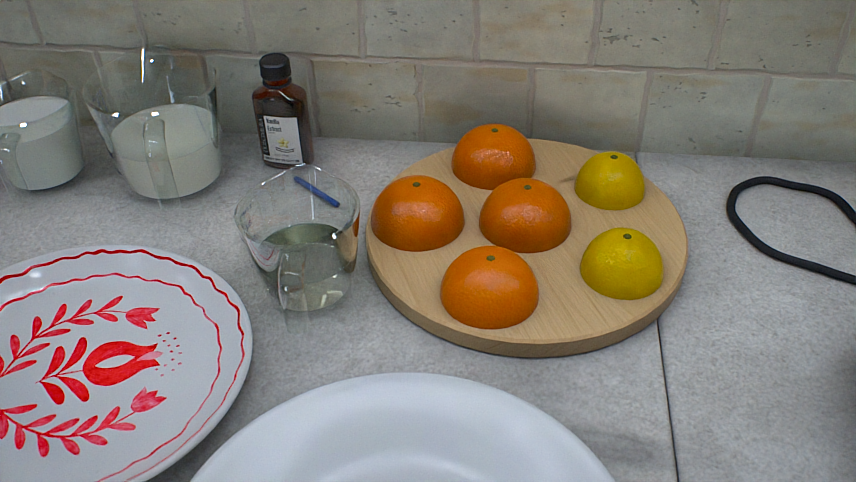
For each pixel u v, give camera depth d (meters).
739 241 0.688
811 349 0.597
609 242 0.614
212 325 0.611
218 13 0.744
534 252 0.653
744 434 0.542
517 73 0.749
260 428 0.523
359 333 0.616
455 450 0.522
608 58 0.731
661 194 0.708
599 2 0.699
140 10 0.750
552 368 0.588
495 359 0.595
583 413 0.557
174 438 0.535
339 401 0.540
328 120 0.803
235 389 0.544
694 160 0.776
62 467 0.522
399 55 0.751
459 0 0.712
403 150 0.796
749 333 0.610
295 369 0.591
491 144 0.711
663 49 0.720
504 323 0.590
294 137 0.749
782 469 0.522
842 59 0.708
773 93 0.734
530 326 0.594
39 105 0.755
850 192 0.735
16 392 0.568
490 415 0.531
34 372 0.581
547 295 0.617
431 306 0.611
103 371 0.580
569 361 0.592
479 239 0.667
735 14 0.693
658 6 0.696
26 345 0.601
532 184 0.662
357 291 0.650
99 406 0.557
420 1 0.716
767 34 0.701
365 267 0.671
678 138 0.774
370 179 0.762
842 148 0.761
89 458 0.527
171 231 0.710
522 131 0.787
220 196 0.746
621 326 0.594
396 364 0.593
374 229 0.672
